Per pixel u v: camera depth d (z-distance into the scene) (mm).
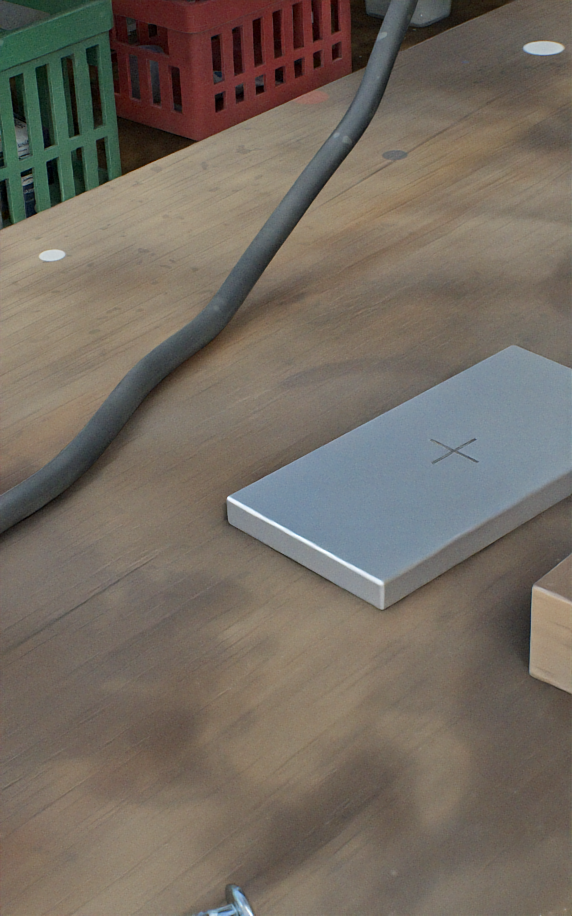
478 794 281
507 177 476
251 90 2297
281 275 433
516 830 274
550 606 294
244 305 421
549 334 403
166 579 332
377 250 443
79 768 290
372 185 475
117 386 381
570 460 348
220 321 405
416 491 341
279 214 423
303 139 503
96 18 1991
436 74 541
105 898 266
